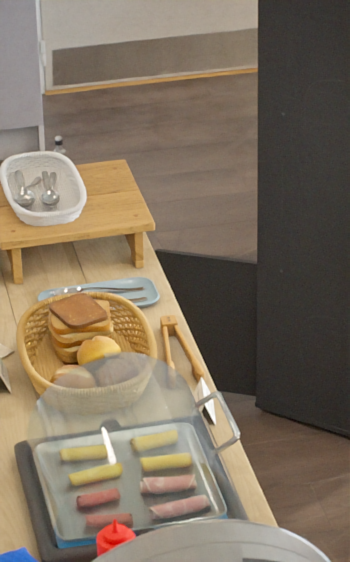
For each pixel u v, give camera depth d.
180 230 5.088
